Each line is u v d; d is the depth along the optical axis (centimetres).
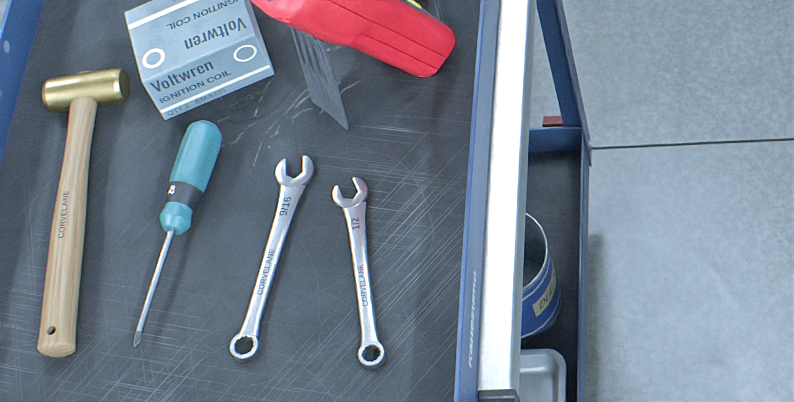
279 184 117.1
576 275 188.0
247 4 121.2
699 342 198.7
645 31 225.2
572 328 184.2
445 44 120.0
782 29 225.1
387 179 117.2
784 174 212.0
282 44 124.3
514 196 117.9
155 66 116.1
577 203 193.3
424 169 117.7
